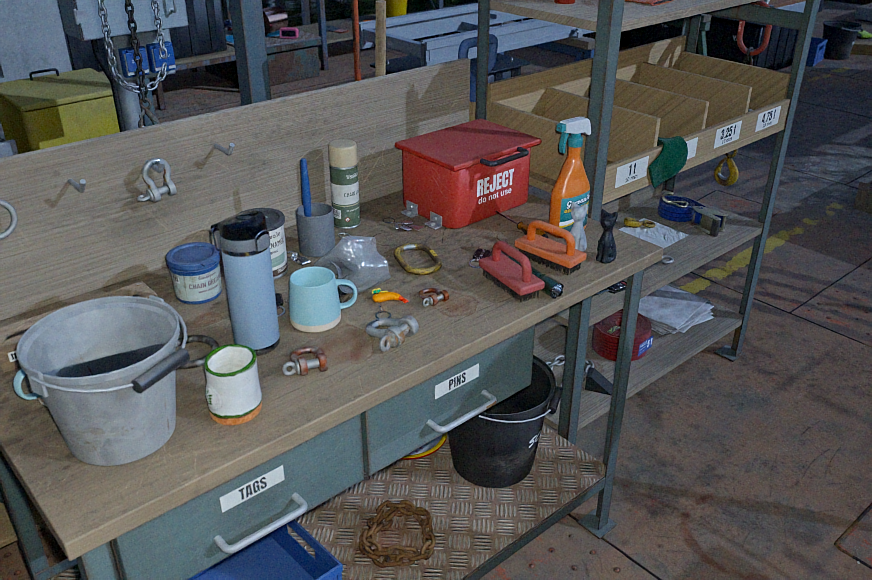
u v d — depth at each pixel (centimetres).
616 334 262.7
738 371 289.6
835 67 662.1
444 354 144.8
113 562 116.2
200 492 118.2
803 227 394.9
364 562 187.9
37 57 412.4
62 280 159.1
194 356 143.9
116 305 126.3
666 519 227.3
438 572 185.5
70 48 507.9
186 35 553.4
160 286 165.9
